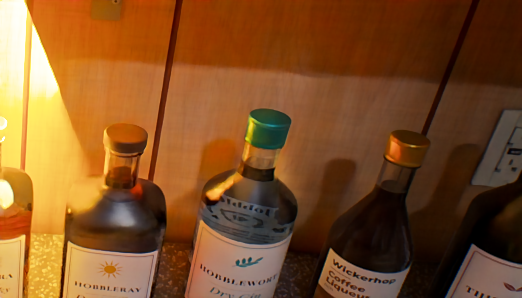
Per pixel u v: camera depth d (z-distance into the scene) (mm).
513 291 521
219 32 602
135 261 518
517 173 650
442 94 620
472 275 536
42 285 629
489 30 587
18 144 672
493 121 630
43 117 655
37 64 627
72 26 607
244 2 587
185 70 622
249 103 635
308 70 615
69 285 543
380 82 617
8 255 530
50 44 617
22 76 635
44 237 701
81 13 600
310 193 682
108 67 625
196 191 688
